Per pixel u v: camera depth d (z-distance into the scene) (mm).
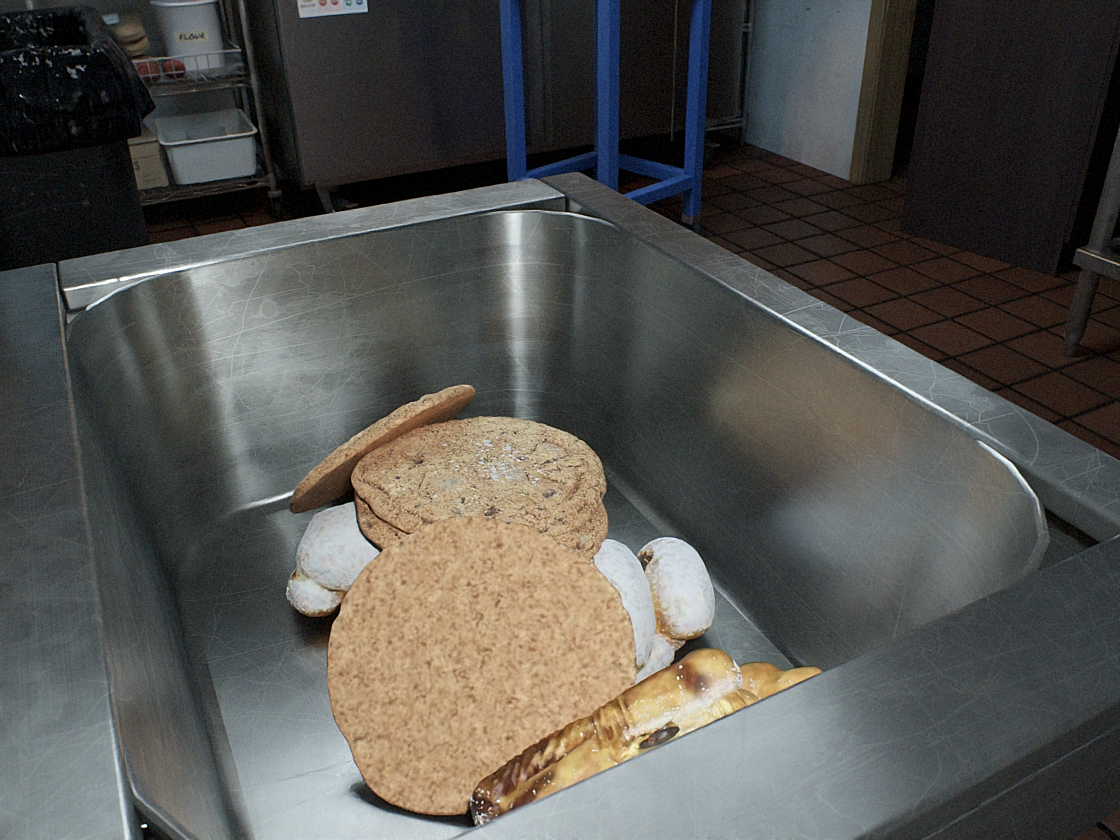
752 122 3649
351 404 504
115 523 324
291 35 2511
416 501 386
